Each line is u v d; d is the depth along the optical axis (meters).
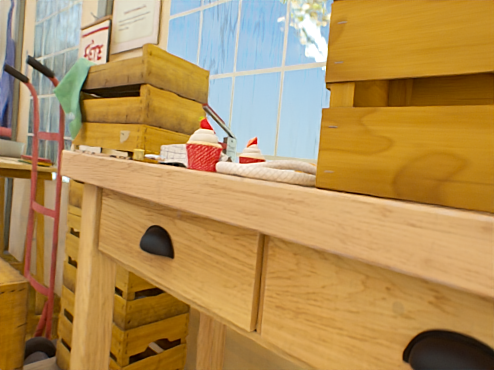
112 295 0.858
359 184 0.415
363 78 0.417
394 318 0.366
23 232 3.102
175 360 1.315
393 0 0.398
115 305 1.171
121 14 2.053
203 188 0.492
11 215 3.353
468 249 0.279
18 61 3.311
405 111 0.385
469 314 0.322
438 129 0.363
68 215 1.436
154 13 1.821
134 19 1.952
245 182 0.440
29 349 1.463
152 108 1.146
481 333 0.316
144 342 1.196
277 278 0.467
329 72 0.446
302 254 0.443
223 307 0.532
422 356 0.330
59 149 1.553
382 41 0.404
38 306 2.220
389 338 0.368
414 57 0.381
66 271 1.427
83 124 1.373
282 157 1.262
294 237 0.388
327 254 0.420
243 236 0.511
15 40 3.323
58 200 1.563
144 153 0.700
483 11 0.343
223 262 0.536
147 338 1.204
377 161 0.402
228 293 0.526
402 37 0.390
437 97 0.624
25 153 3.151
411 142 0.380
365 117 0.413
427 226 0.299
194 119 1.299
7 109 3.280
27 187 3.082
